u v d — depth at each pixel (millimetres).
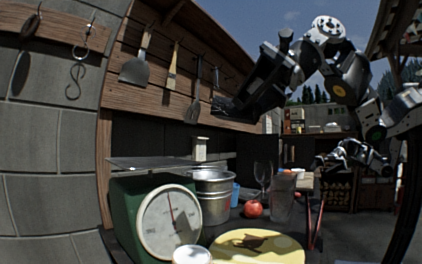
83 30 276
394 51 1255
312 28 162
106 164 352
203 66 703
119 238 260
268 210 558
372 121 201
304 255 259
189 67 623
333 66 179
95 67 354
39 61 186
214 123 768
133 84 413
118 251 243
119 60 364
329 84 218
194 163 329
